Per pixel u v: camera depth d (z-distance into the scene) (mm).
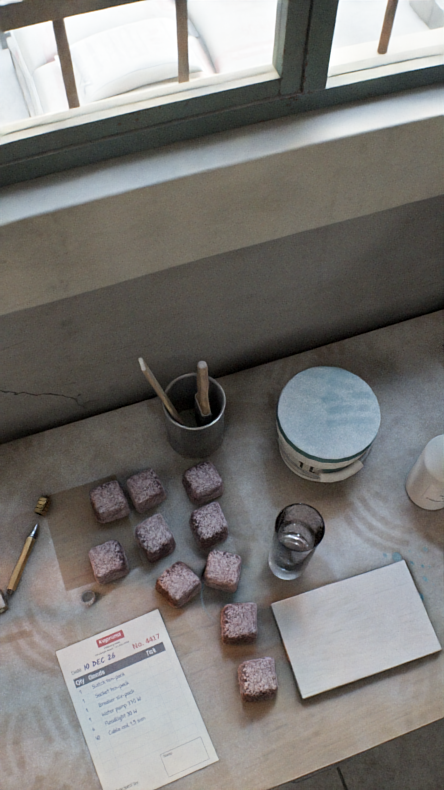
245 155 813
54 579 1029
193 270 952
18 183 792
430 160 919
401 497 1089
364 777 1664
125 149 803
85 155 791
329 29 752
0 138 746
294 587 1026
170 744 926
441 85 874
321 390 1040
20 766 913
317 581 1030
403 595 1006
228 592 1022
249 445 1127
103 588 1023
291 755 923
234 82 788
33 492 1089
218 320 1076
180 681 964
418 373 1188
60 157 781
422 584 1028
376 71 839
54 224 794
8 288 857
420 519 1073
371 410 1026
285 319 1140
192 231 884
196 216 863
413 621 989
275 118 839
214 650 985
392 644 975
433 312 1246
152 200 814
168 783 906
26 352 980
